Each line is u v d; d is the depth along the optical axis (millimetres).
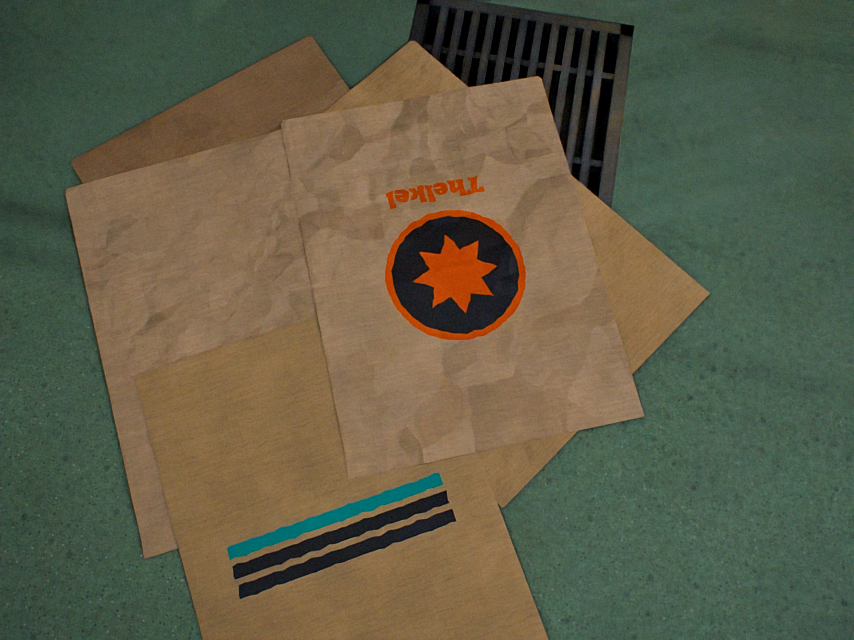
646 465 740
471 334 770
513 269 791
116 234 797
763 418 754
